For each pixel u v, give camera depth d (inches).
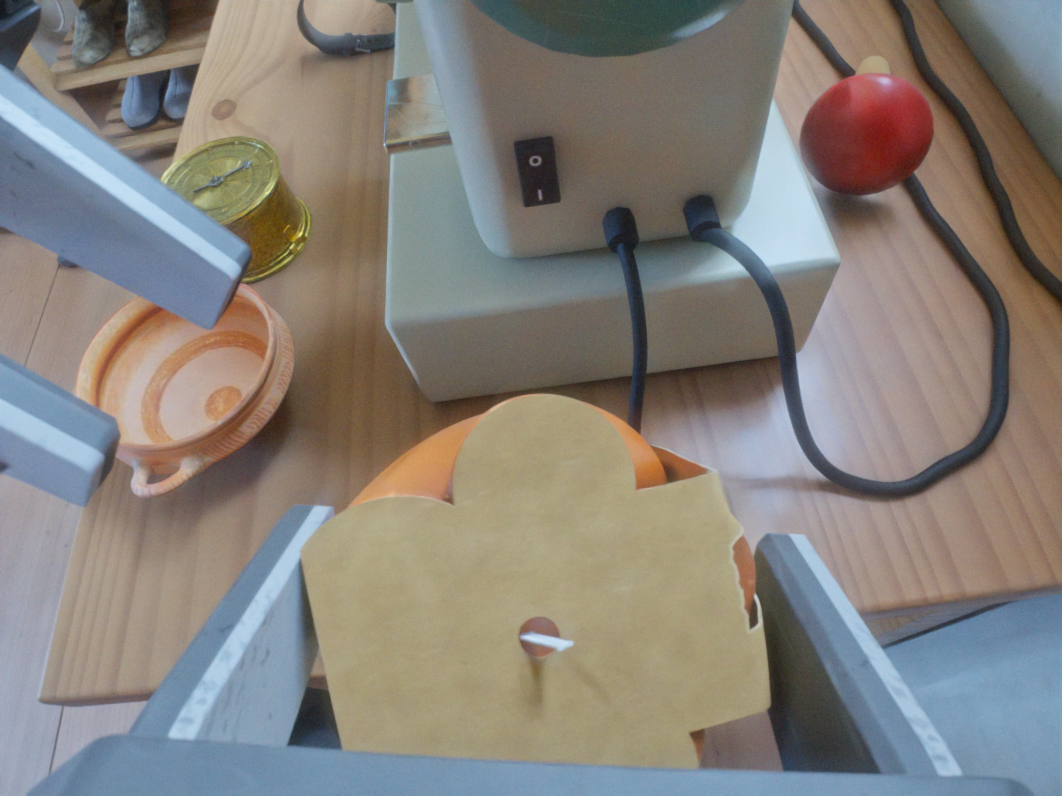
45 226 4.32
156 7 56.73
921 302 12.86
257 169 14.25
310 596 4.13
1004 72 15.38
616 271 10.29
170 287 4.54
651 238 10.09
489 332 10.71
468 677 4.10
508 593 4.12
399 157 12.11
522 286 10.35
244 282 14.97
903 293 13.00
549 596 4.12
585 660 4.11
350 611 4.11
